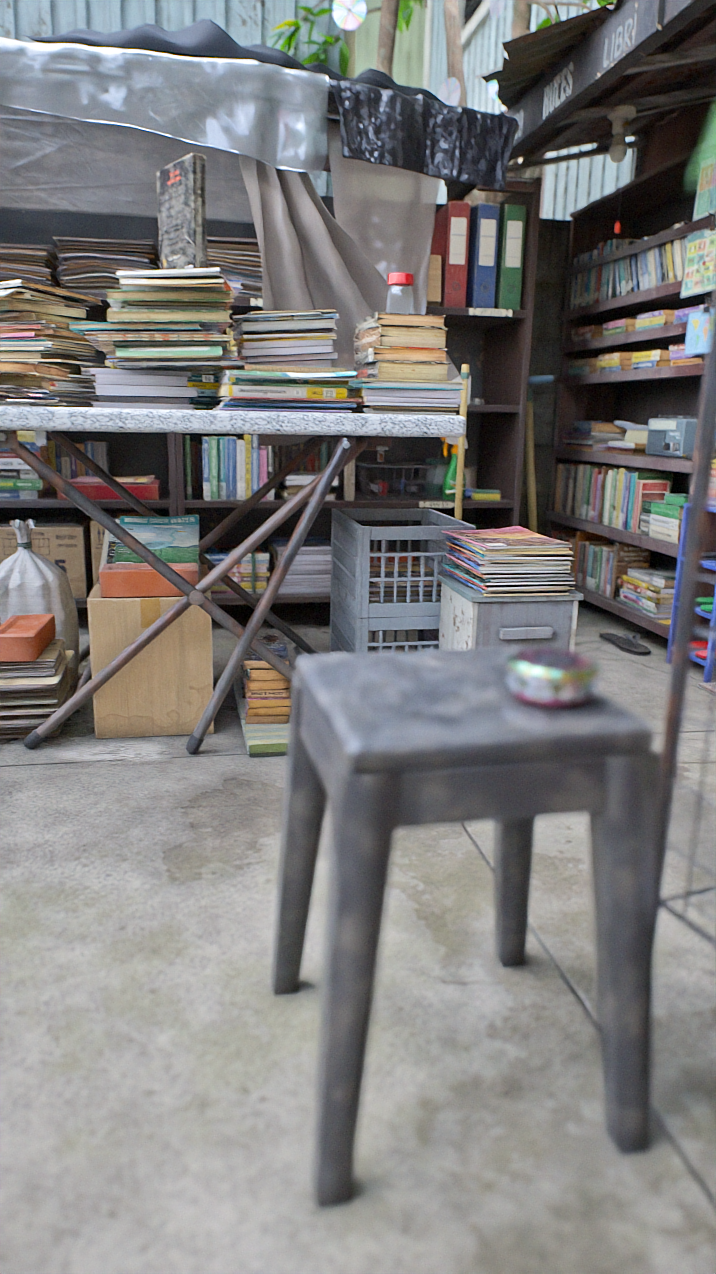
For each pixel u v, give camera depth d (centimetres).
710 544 265.6
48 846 149.3
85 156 253.5
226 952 120.9
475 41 510.9
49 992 111.8
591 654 279.1
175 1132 90.5
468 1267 76.7
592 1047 103.9
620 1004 84.9
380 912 77.3
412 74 617.5
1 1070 98.5
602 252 316.2
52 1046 102.3
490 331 325.8
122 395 181.8
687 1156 88.9
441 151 237.3
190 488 288.8
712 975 117.9
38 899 133.0
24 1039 103.4
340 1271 76.1
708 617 248.2
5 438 170.4
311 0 315.9
